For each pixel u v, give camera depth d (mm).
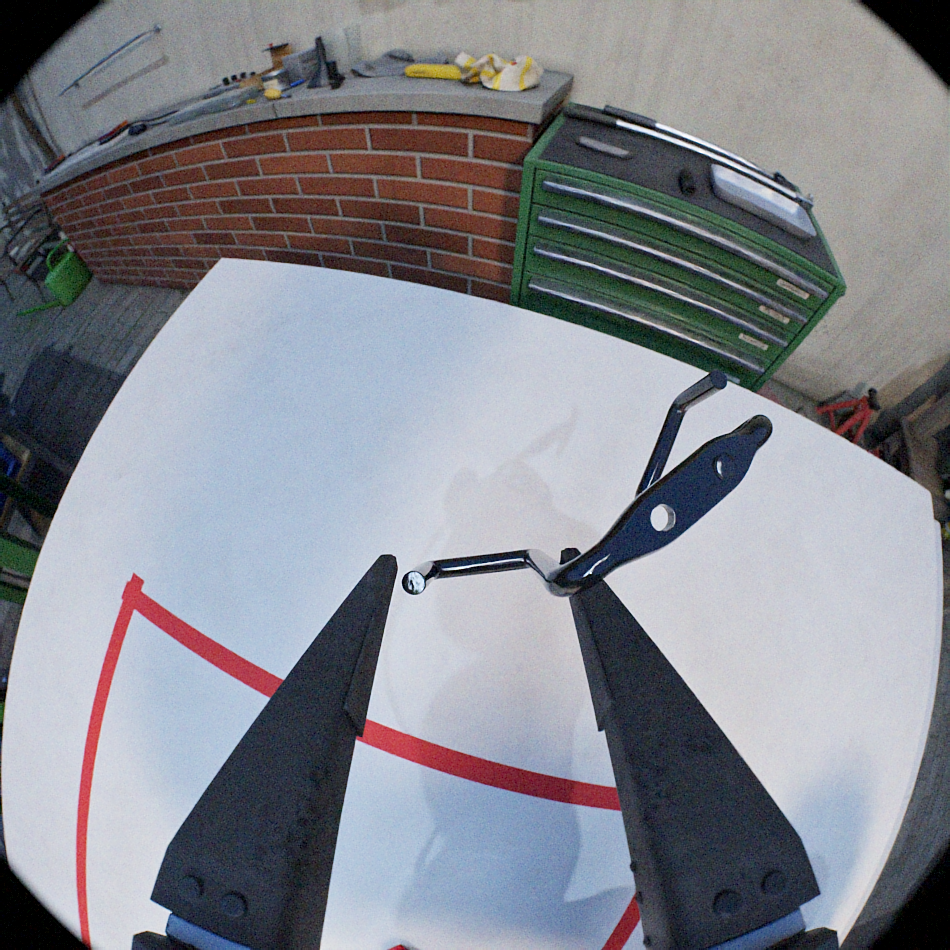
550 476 415
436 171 800
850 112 428
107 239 1240
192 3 442
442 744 317
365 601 104
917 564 374
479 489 409
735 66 503
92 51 451
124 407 444
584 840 278
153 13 417
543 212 634
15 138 706
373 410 441
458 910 245
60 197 946
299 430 430
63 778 239
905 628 340
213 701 316
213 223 1096
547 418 441
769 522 400
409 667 343
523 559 161
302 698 72
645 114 740
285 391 450
